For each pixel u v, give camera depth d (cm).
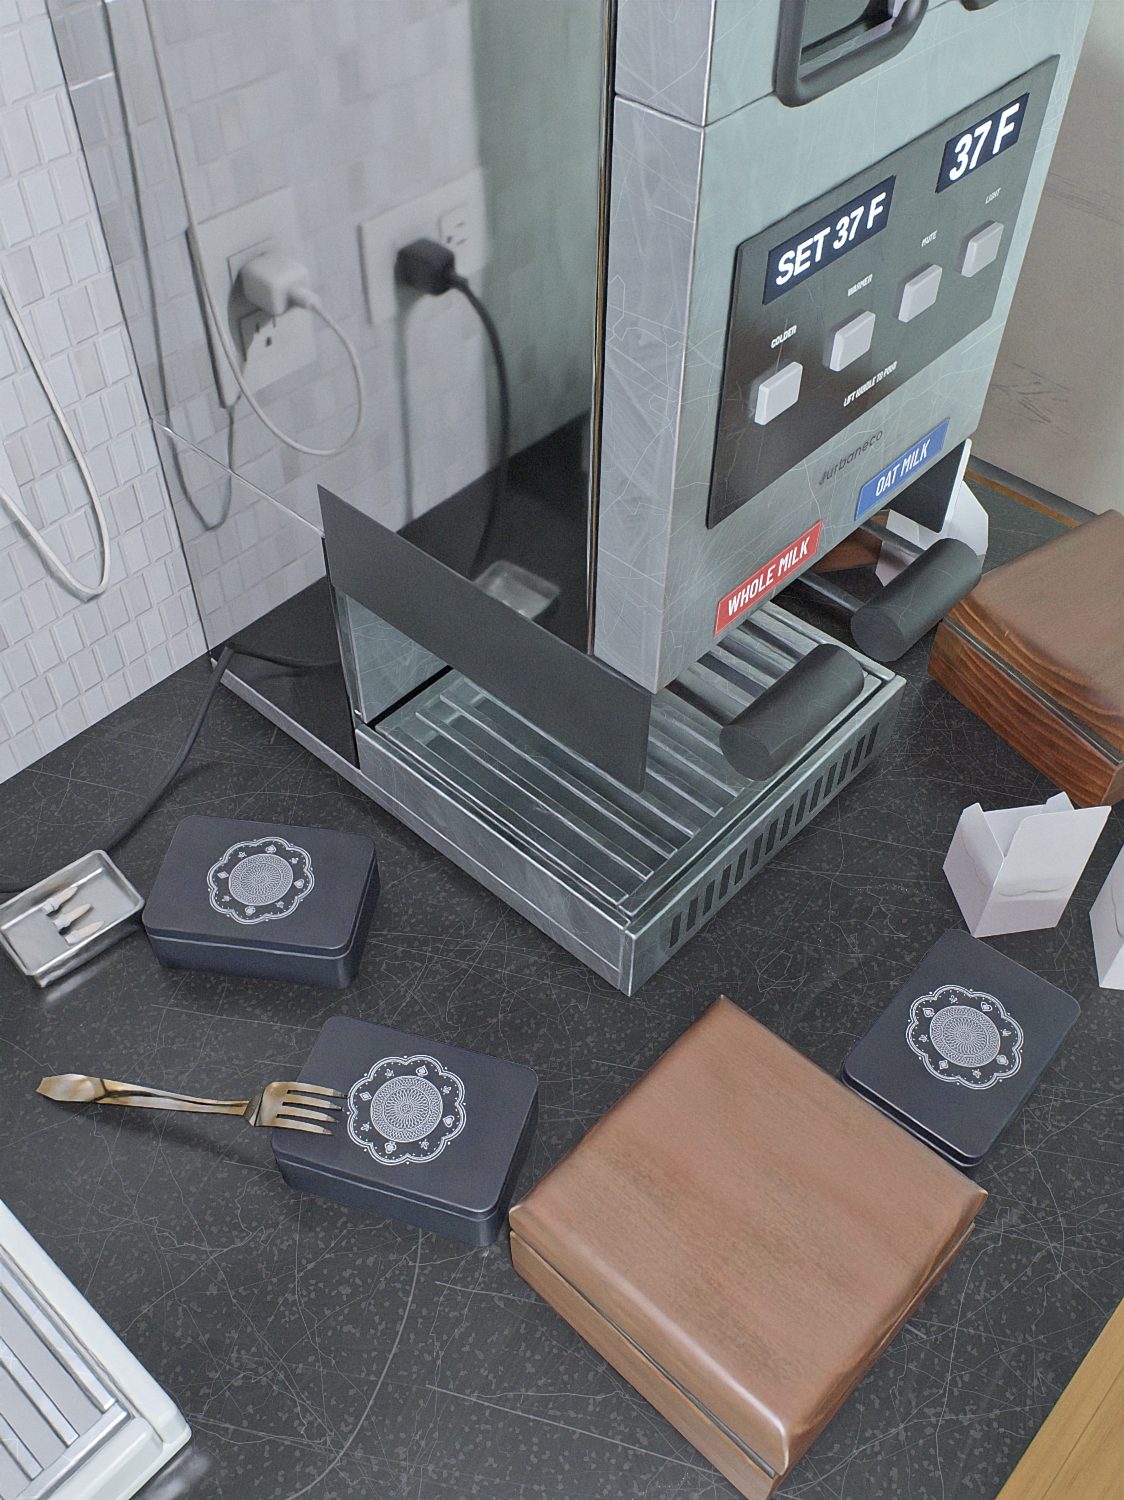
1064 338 227.1
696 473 50.7
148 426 81.5
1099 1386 146.3
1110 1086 73.6
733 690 83.4
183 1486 60.5
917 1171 61.3
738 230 44.4
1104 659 82.9
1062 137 209.1
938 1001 72.3
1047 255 221.2
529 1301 65.9
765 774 62.3
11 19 63.5
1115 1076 74.0
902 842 84.4
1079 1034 75.7
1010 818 80.3
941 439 67.4
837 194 47.6
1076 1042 75.4
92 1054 74.4
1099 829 73.5
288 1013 76.2
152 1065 74.0
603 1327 60.7
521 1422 62.3
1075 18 54.8
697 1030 66.0
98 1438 58.1
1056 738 85.1
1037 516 105.5
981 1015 71.7
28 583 80.8
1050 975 78.2
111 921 79.8
